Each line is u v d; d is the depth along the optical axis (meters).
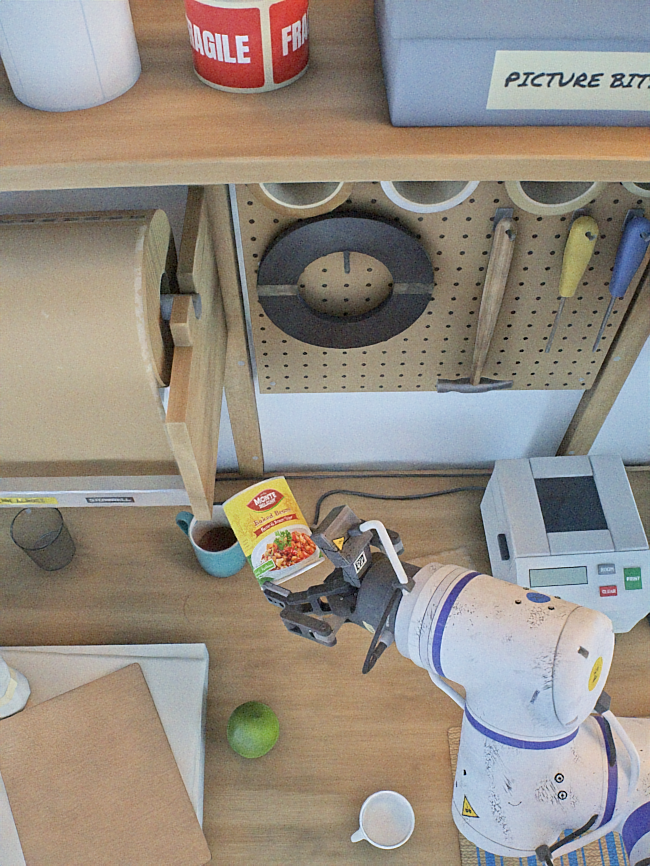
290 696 1.074
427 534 1.215
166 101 0.548
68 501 0.788
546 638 0.599
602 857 0.948
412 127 0.527
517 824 0.634
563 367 1.037
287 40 0.529
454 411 1.179
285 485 0.836
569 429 1.206
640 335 0.989
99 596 1.159
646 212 0.811
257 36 0.516
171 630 1.129
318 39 0.596
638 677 1.083
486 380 1.008
